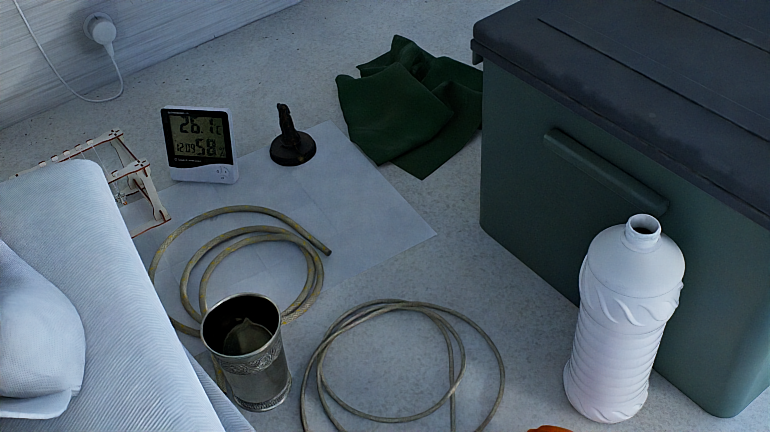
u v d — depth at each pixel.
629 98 0.663
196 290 0.937
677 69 0.688
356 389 0.821
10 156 1.155
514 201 0.873
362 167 1.077
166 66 1.301
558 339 0.847
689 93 0.659
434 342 0.857
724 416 0.757
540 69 0.716
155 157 1.128
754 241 0.608
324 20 1.370
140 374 0.434
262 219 1.017
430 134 1.098
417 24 1.337
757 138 0.614
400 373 0.831
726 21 0.733
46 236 0.516
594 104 0.678
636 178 0.686
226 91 1.235
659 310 0.633
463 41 1.288
